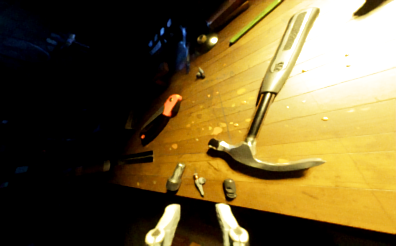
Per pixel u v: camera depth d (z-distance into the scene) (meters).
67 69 2.334
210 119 0.230
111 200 1.846
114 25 1.786
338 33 0.144
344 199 0.111
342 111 0.125
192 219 1.107
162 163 0.286
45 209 1.516
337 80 0.134
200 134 0.236
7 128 1.535
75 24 2.631
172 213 0.094
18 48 1.725
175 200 1.288
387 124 0.106
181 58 0.355
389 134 0.105
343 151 0.118
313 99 0.143
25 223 1.376
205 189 0.200
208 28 0.289
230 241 0.071
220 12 0.252
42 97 1.905
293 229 0.693
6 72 1.542
